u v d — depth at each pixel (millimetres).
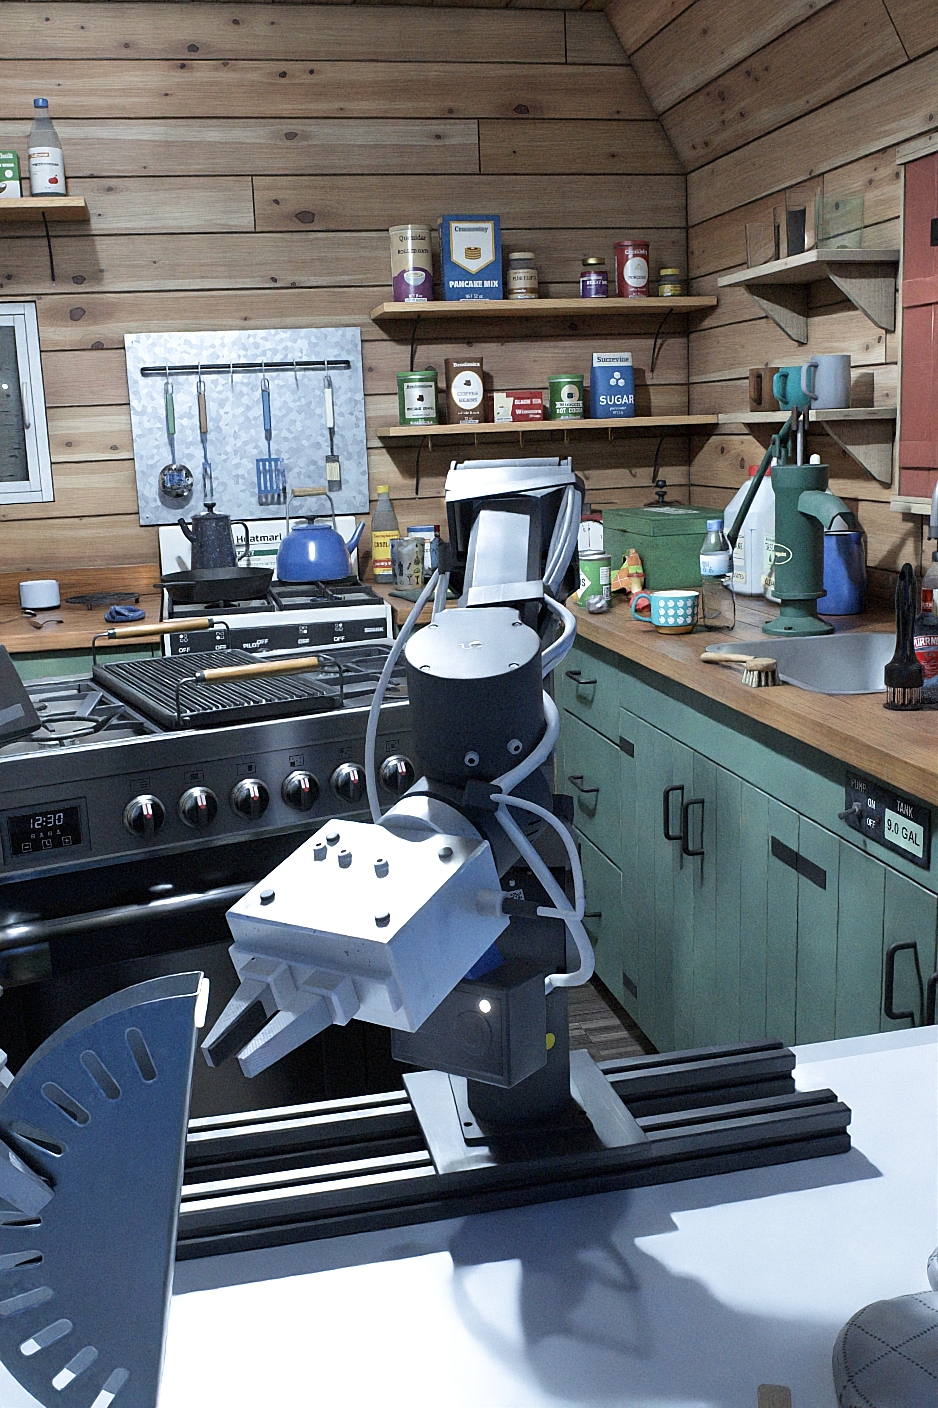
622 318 3607
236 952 530
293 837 1905
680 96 3343
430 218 3449
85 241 3283
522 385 3586
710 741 2180
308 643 2995
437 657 556
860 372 2760
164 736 1796
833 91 2745
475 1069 584
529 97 3440
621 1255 732
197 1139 814
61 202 3062
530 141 3462
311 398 3463
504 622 580
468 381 3411
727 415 2976
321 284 3423
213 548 3243
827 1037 1844
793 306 2953
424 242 3301
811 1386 624
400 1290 709
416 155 3410
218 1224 741
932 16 2342
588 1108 821
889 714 1750
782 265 2647
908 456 2544
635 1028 2892
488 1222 768
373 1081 2035
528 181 3483
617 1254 733
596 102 3478
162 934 1839
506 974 587
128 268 3317
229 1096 1927
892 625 2477
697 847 2277
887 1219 753
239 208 3345
